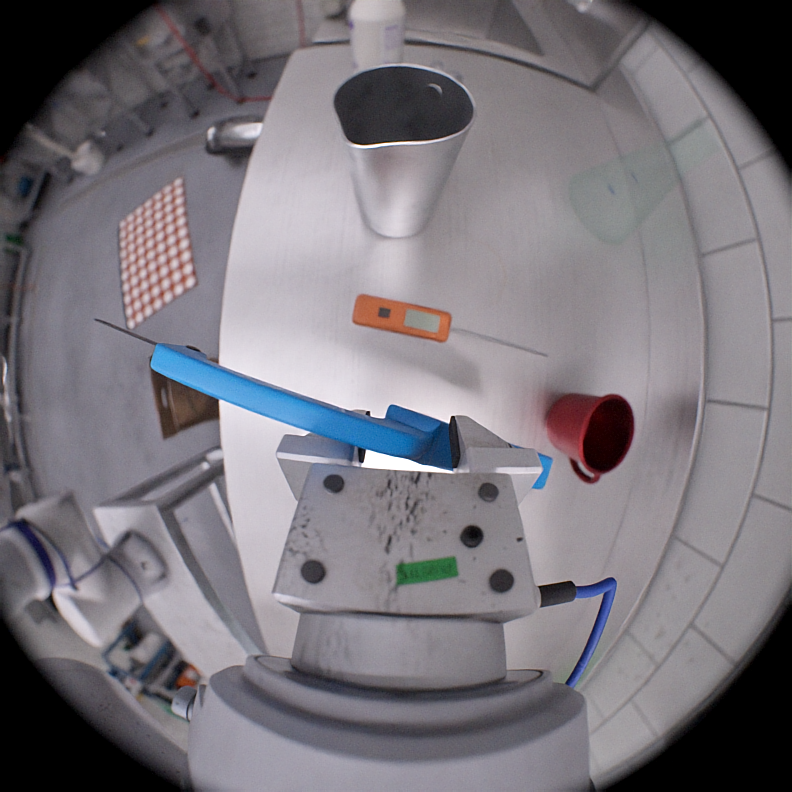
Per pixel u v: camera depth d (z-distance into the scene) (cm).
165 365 6.9
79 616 19.3
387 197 19.7
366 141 20.3
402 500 7.2
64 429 116.7
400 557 5.8
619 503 32.6
